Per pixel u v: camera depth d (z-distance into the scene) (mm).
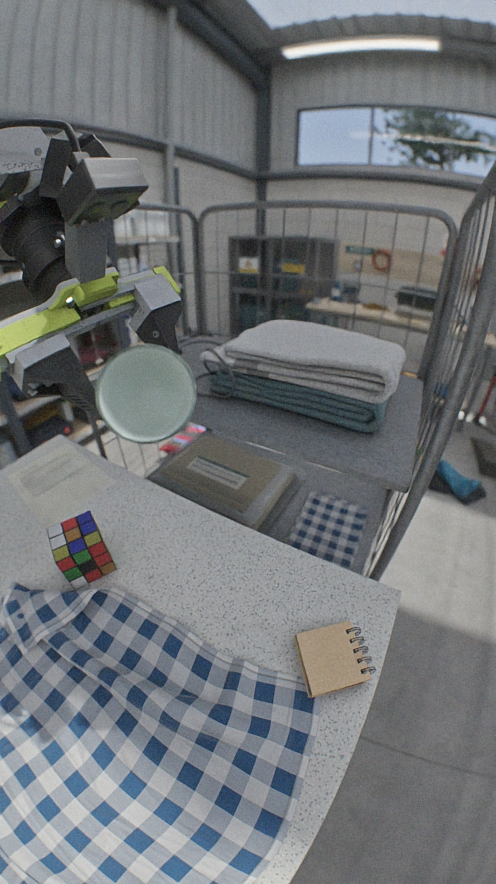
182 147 2381
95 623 354
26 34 740
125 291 227
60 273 187
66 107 1417
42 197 171
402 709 885
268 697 293
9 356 167
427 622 1170
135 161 139
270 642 351
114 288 208
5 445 1671
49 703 260
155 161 2328
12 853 101
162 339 254
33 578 398
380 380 472
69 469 616
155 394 224
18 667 286
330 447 494
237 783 217
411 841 492
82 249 171
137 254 2607
